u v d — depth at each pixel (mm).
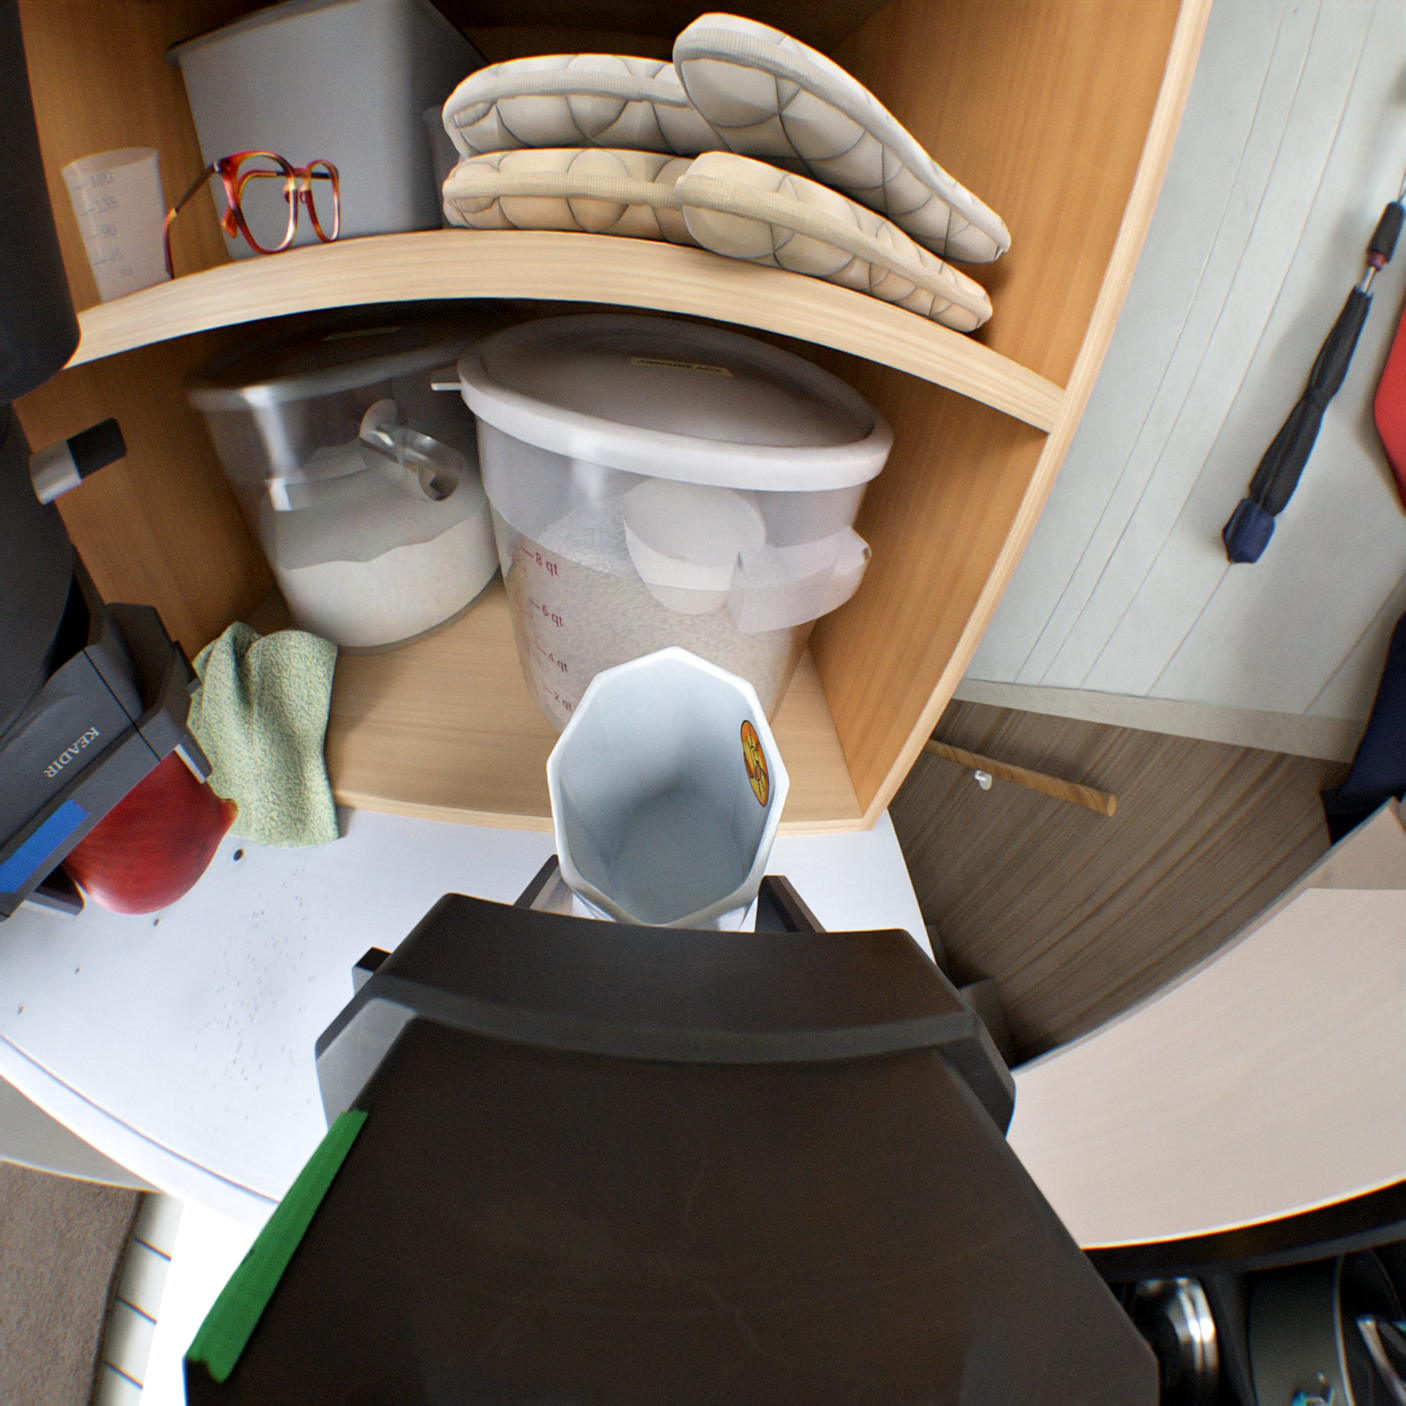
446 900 66
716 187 111
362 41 196
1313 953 67
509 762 339
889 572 331
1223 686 521
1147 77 90
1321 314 289
